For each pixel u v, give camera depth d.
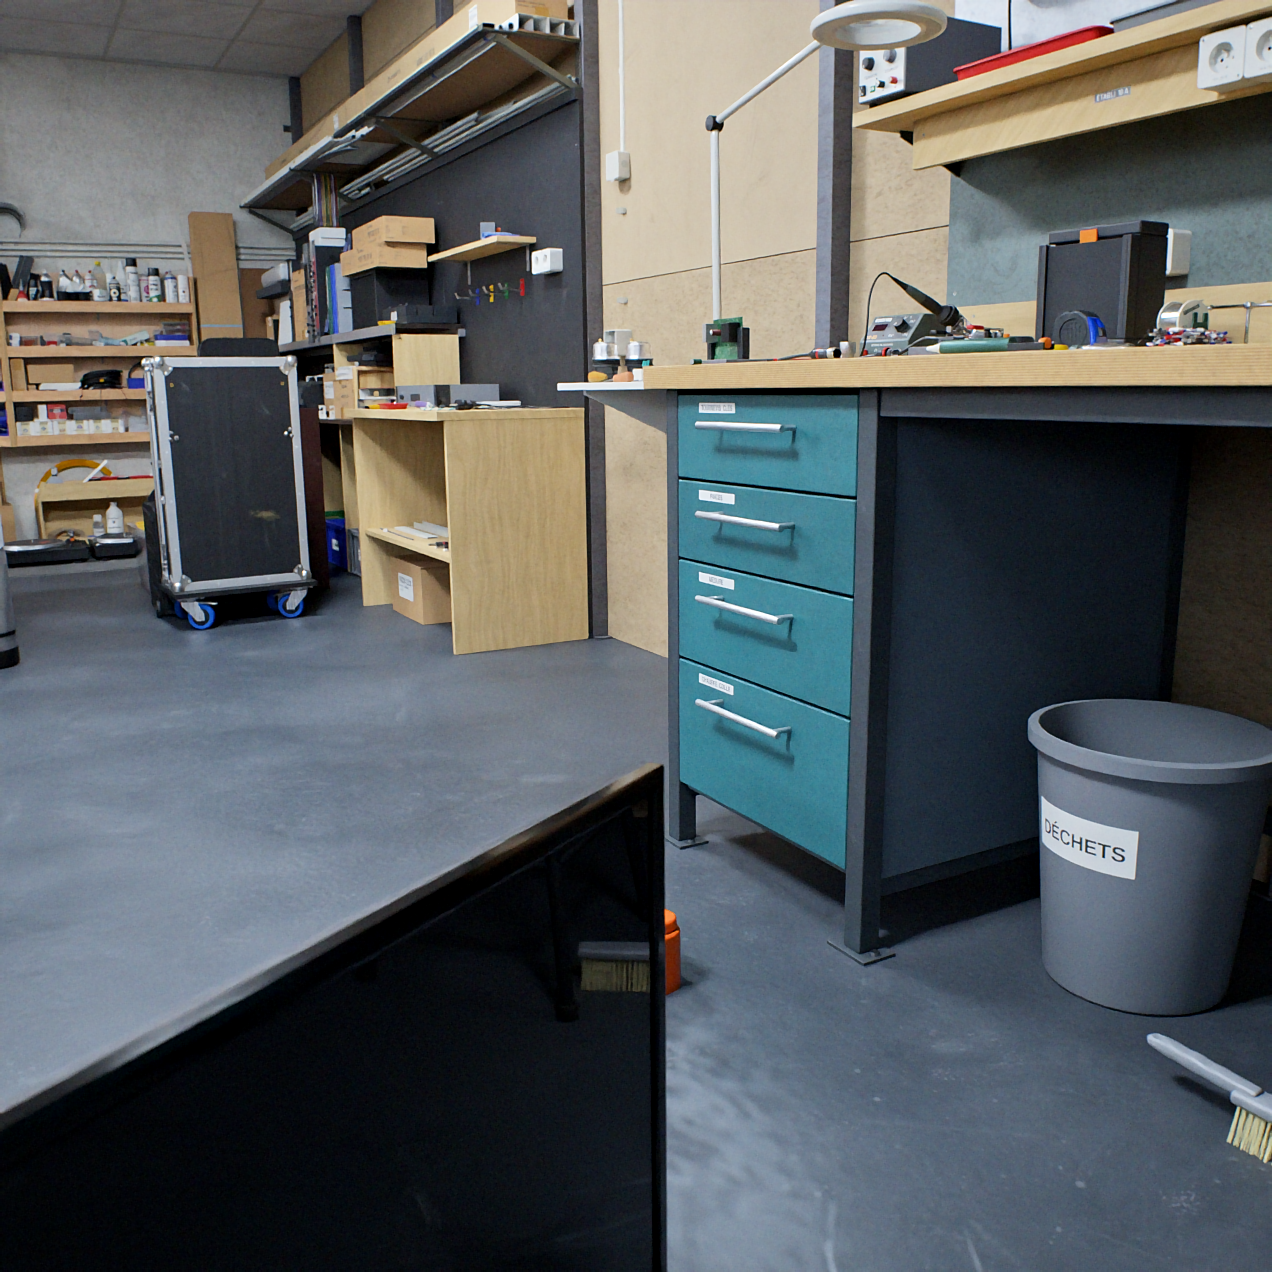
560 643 4.067
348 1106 0.568
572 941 0.733
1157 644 2.021
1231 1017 1.605
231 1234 0.509
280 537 4.509
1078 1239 1.187
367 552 4.781
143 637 4.248
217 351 5.980
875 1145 1.347
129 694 3.435
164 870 2.155
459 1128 0.649
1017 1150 1.332
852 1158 1.325
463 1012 0.642
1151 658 2.019
